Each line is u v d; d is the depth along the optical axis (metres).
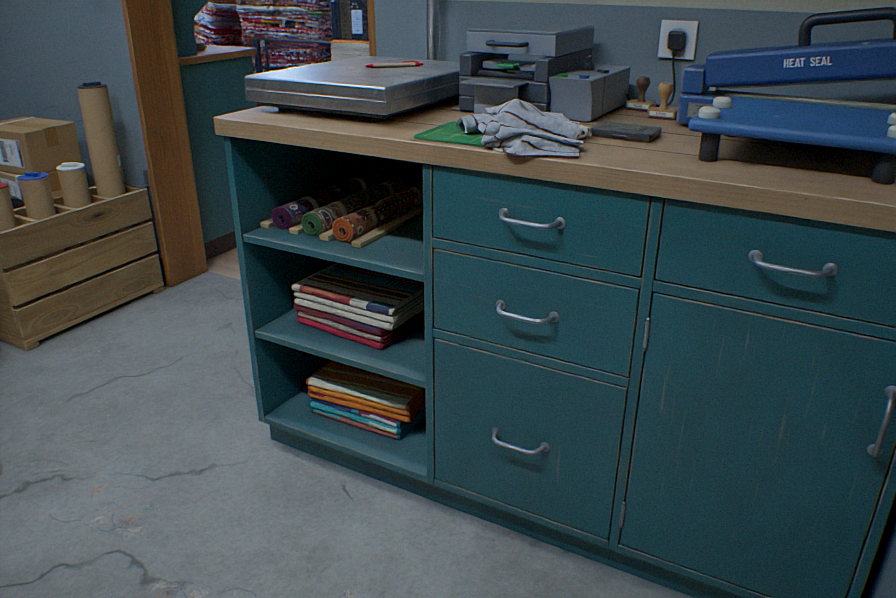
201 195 3.098
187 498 1.785
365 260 1.570
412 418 1.816
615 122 1.464
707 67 1.446
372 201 1.850
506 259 1.387
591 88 1.499
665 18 1.678
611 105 1.635
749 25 1.598
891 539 1.245
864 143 1.096
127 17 2.526
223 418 2.104
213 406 2.161
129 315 2.722
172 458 1.931
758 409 1.248
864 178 1.153
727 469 1.318
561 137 1.285
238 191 1.683
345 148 1.462
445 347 1.539
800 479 1.256
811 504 1.262
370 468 1.850
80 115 2.848
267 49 4.565
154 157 2.750
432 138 1.385
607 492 1.470
